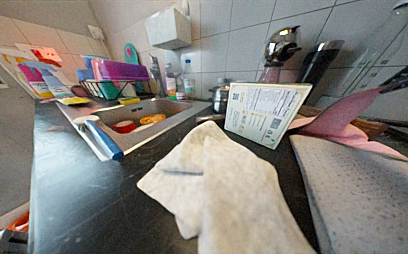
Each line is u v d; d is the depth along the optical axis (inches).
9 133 23.78
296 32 9.29
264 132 7.19
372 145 5.84
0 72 21.52
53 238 3.26
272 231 2.98
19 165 25.89
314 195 4.03
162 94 24.89
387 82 4.93
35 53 23.91
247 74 16.26
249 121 7.74
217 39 16.19
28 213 27.86
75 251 3.01
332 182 4.28
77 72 20.96
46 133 9.41
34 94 23.99
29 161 27.01
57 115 13.99
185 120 12.23
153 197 4.11
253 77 16.02
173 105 22.48
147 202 4.19
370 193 3.79
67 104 17.77
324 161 5.32
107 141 6.55
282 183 4.93
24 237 7.57
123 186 4.81
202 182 4.13
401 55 9.07
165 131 9.74
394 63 9.41
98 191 4.60
